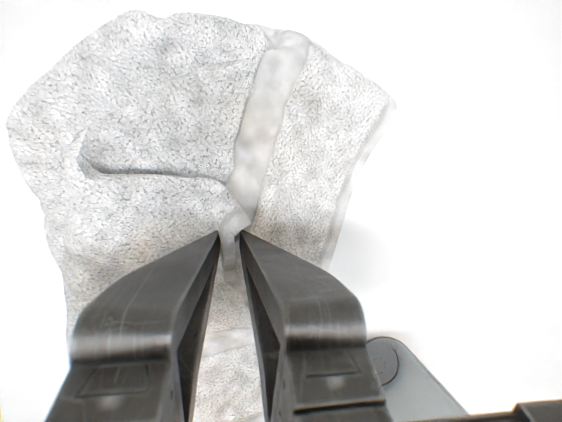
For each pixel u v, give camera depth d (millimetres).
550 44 205
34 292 178
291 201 175
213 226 143
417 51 191
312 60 152
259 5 172
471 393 245
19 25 156
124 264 140
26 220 171
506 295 235
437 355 233
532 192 223
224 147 146
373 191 202
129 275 85
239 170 153
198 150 140
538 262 234
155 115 130
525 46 203
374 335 221
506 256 228
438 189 210
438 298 225
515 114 210
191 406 95
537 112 212
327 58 159
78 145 118
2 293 176
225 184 151
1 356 182
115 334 64
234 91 143
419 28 189
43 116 141
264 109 151
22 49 158
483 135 209
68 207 123
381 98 174
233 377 203
